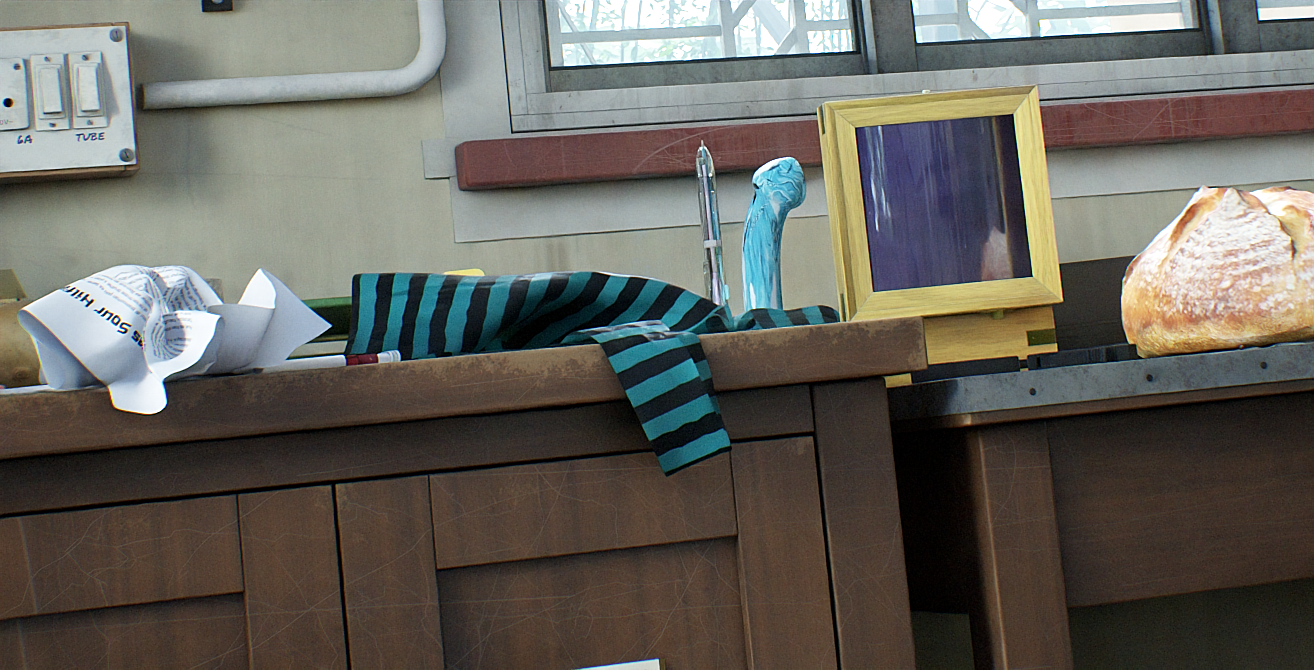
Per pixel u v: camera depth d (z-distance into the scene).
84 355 1.552
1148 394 1.775
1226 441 1.831
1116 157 2.463
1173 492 1.813
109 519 1.582
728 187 2.342
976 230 2.047
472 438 1.658
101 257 2.170
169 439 1.575
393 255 2.244
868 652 1.717
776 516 1.710
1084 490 1.793
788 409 1.724
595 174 2.275
